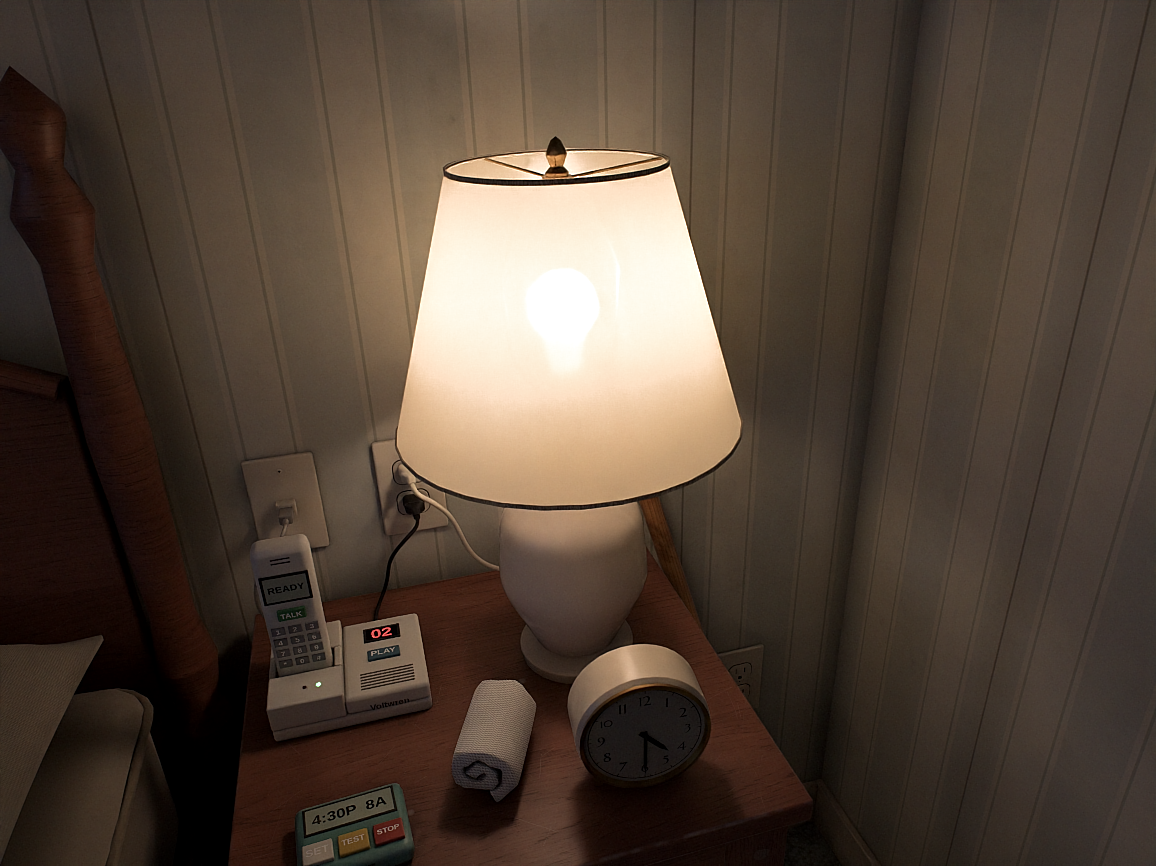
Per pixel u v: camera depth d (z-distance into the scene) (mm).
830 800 1275
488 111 771
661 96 809
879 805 1155
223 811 927
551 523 719
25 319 735
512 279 574
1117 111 650
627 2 765
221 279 767
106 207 717
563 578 721
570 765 700
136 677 848
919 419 947
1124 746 733
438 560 955
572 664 789
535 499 597
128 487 753
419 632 817
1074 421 736
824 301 955
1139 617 699
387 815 638
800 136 865
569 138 801
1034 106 727
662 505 1010
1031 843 868
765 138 855
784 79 835
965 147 814
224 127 717
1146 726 708
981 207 806
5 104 613
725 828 643
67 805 681
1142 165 636
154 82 689
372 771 701
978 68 783
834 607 1165
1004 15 743
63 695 701
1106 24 648
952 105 823
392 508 906
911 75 870
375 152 758
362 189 768
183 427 813
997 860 925
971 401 860
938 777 1011
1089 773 777
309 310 800
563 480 593
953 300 864
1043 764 834
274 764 711
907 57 861
